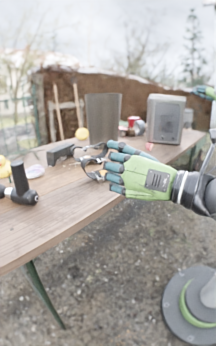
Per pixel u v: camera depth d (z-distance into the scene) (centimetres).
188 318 53.5
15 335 45.4
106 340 51.0
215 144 22.7
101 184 51.6
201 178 23.2
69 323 58.8
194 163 217.2
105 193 46.8
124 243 115.7
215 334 42.3
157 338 50.2
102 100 70.1
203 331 46.0
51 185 50.6
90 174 53.2
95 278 87.6
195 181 22.1
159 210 151.9
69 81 288.6
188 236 117.7
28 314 59.4
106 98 69.7
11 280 77.7
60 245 111.9
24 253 25.9
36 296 71.3
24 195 37.7
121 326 58.5
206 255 97.4
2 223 32.7
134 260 100.7
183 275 81.6
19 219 34.8
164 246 110.7
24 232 31.1
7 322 51.1
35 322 55.8
